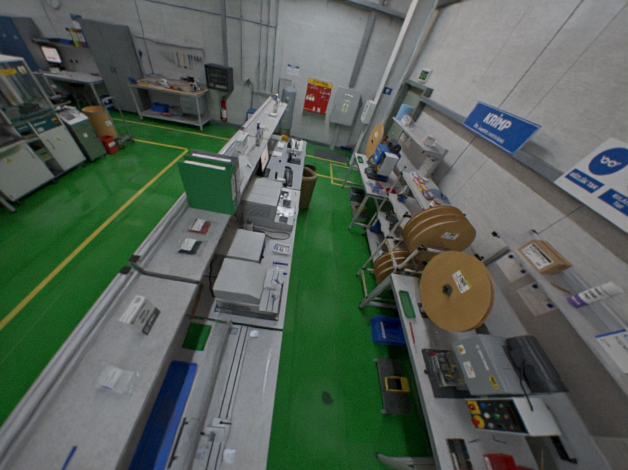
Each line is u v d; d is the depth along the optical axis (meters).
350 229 3.545
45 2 3.729
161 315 0.749
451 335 1.561
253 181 1.955
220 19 3.930
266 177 2.626
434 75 3.013
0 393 1.339
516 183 1.625
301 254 2.937
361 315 2.452
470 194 2.084
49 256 2.146
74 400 0.533
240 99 5.123
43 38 3.989
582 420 0.911
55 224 2.443
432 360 1.332
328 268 2.857
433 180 2.718
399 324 2.395
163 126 4.975
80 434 0.490
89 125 3.203
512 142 1.568
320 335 2.192
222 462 0.869
